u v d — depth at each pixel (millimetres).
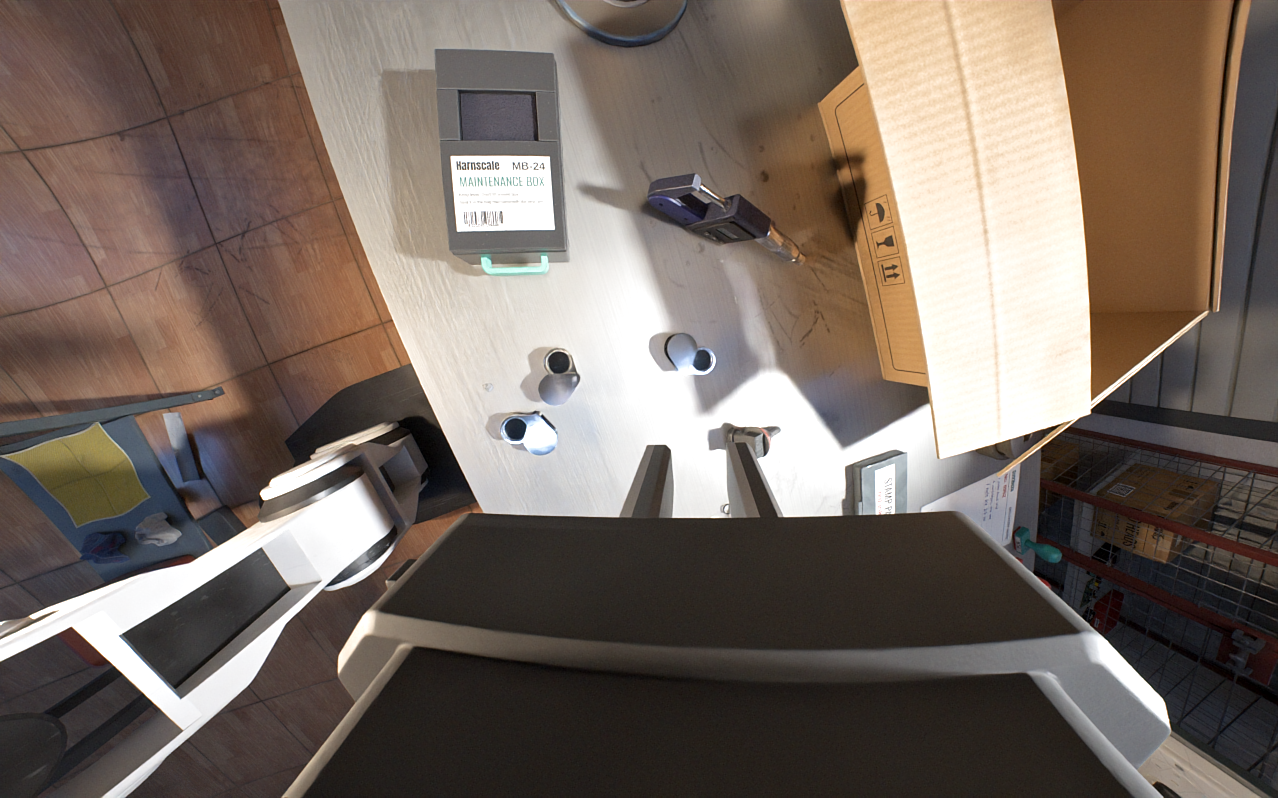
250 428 922
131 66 708
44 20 664
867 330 345
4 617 824
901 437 379
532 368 278
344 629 1076
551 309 274
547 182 217
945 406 203
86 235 740
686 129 274
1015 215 167
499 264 260
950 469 408
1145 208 237
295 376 933
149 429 848
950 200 171
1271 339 713
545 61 205
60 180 710
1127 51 212
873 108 164
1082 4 221
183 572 254
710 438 324
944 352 194
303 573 373
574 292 276
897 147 167
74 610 197
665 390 306
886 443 375
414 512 606
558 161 217
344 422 838
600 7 238
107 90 704
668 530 52
